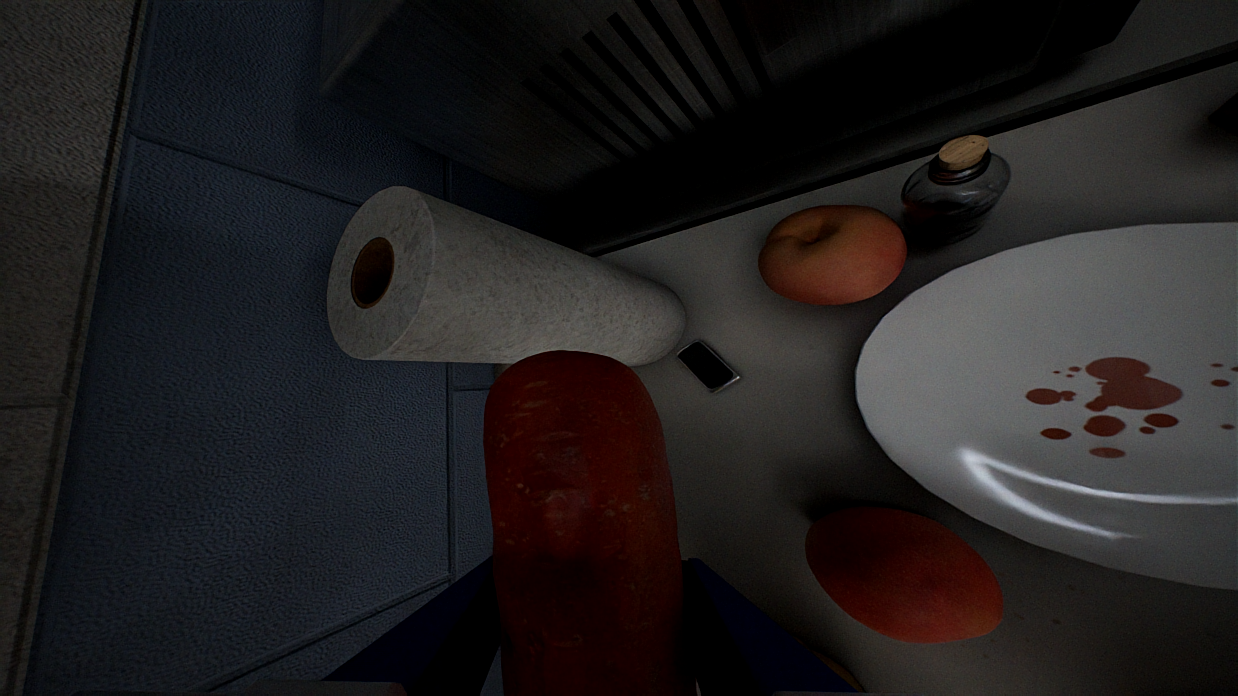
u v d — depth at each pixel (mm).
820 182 336
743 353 303
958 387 223
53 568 178
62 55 211
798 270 216
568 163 321
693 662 72
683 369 332
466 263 165
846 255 202
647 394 85
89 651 181
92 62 219
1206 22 219
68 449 188
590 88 243
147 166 228
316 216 294
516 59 219
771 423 286
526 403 73
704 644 64
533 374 77
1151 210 192
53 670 173
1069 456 196
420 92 239
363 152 332
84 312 200
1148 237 181
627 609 60
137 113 229
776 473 280
